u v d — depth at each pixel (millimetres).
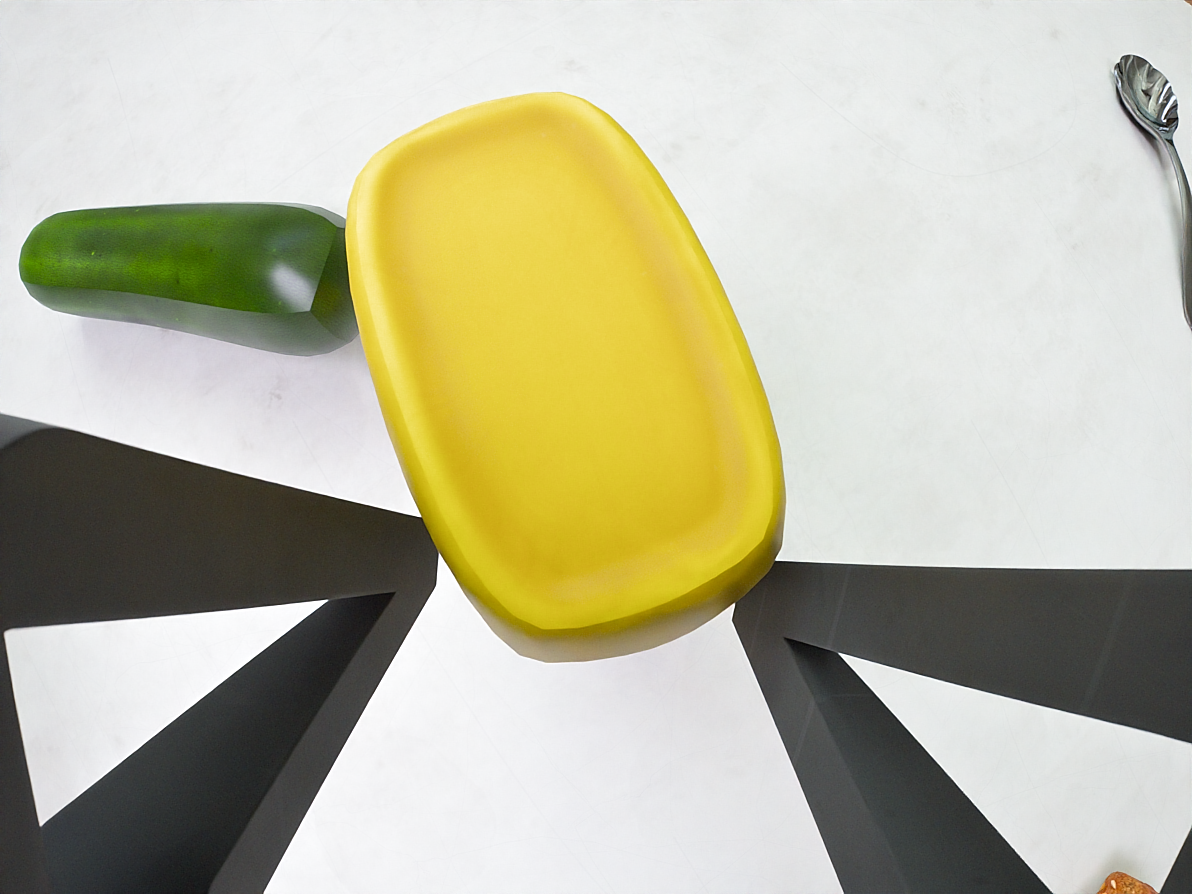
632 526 69
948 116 247
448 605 207
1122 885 182
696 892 192
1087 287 235
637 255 74
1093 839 196
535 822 195
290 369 218
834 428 221
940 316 230
